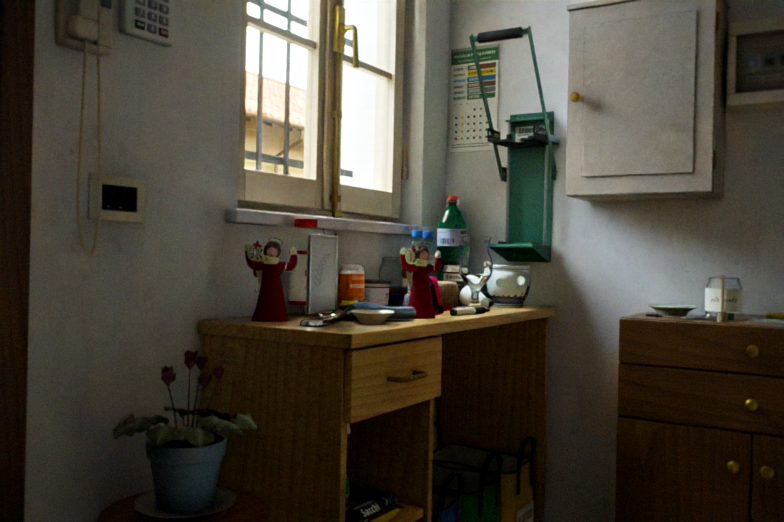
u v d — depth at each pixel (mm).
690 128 1860
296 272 1659
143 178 1401
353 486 1716
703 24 1850
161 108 1434
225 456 1482
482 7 2369
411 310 1602
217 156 1562
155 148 1424
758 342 1678
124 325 1371
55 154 1247
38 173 1221
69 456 1280
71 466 1283
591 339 2176
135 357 1393
